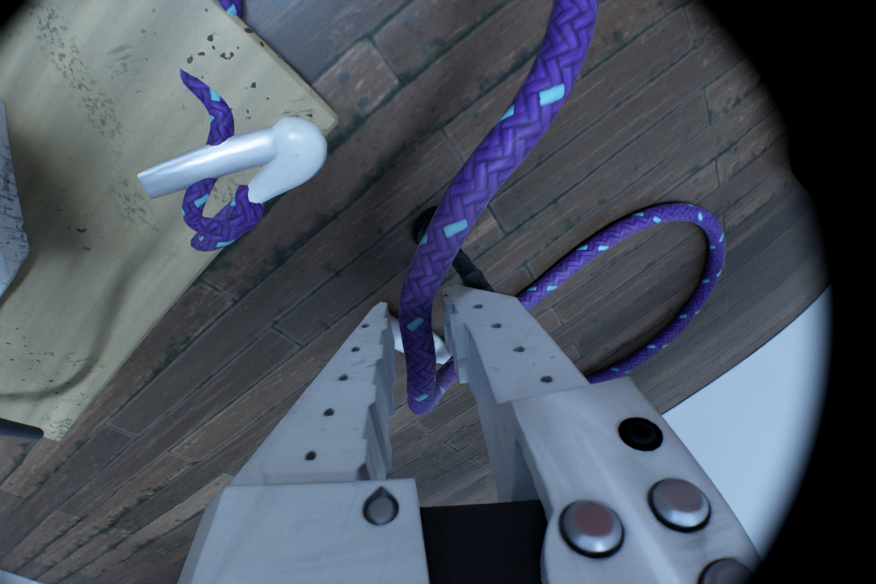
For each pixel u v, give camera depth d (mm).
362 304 168
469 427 247
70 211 110
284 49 105
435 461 266
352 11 103
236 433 205
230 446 211
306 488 53
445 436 248
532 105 65
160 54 92
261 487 54
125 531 249
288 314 163
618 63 124
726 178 164
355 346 92
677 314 221
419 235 145
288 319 165
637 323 217
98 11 82
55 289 124
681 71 129
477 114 128
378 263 157
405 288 90
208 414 192
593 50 120
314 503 51
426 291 88
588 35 61
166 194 114
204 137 107
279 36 103
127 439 192
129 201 113
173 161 108
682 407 294
